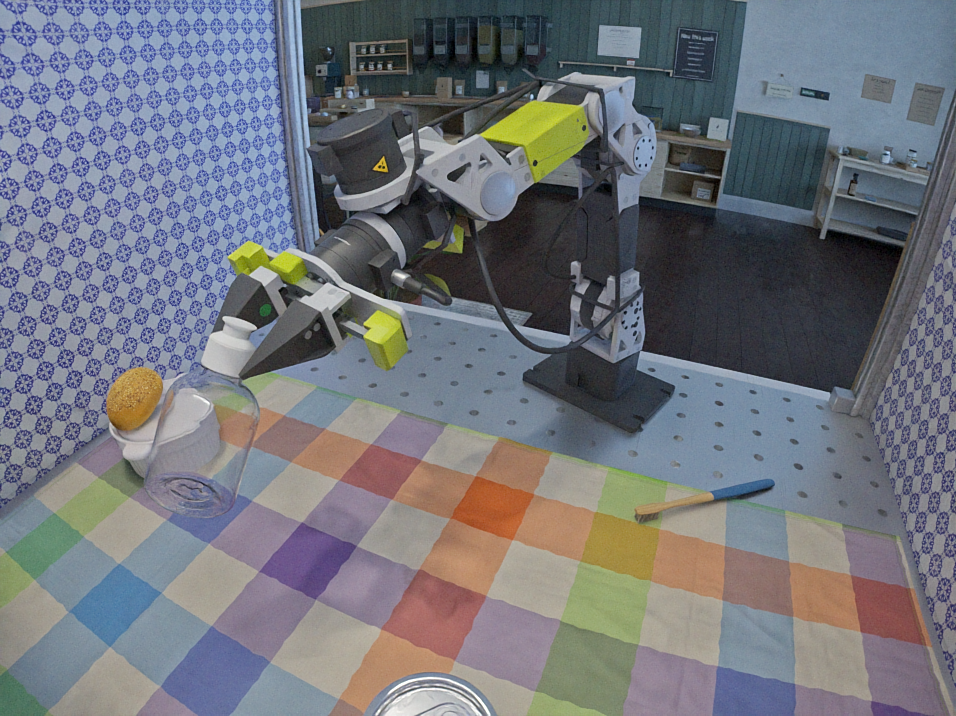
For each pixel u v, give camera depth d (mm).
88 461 547
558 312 2772
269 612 406
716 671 364
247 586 426
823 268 3607
